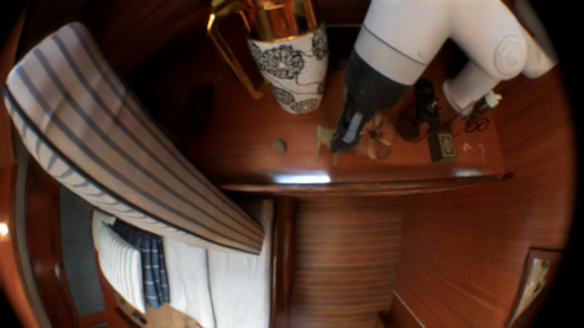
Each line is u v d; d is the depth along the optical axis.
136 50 0.487
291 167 0.358
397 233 0.954
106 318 0.661
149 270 0.576
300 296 1.016
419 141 0.298
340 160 0.336
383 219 1.005
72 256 0.597
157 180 0.171
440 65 0.308
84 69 0.066
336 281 0.986
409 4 0.055
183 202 0.216
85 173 0.086
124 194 0.128
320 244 1.078
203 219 0.258
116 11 0.267
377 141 0.293
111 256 0.512
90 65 0.071
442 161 0.255
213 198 0.291
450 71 0.293
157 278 0.605
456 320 0.207
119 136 0.119
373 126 0.312
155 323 0.751
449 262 0.404
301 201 1.175
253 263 0.599
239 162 0.390
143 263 0.573
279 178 0.359
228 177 0.388
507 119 0.159
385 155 0.289
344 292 0.949
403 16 0.066
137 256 0.523
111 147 0.111
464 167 0.249
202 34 0.539
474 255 0.270
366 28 0.104
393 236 0.957
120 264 0.489
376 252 0.965
